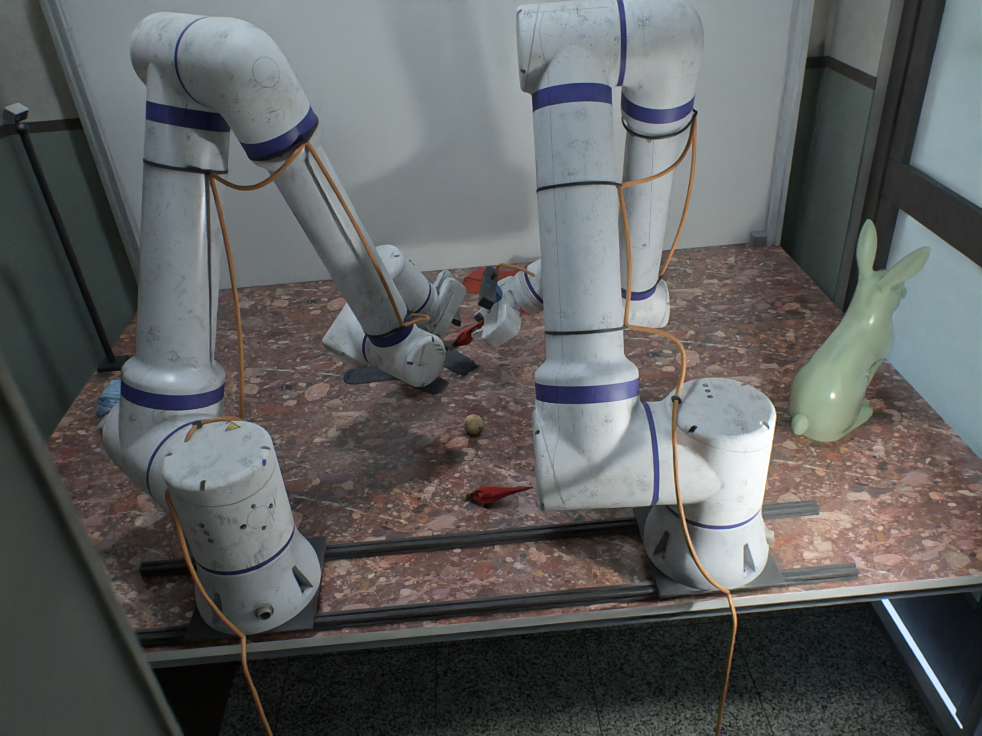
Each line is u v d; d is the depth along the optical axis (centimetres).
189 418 120.1
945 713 159.6
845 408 145.9
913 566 124.3
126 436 120.9
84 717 14.0
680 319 196.4
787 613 209.0
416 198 219.0
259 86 98.7
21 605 12.5
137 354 119.7
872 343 145.5
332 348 144.6
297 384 182.9
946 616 181.6
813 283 207.8
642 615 123.9
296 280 230.3
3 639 12.0
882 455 147.4
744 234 230.9
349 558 134.3
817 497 139.0
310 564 124.6
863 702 185.7
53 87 203.3
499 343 166.3
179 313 116.0
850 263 212.3
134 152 207.6
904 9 176.9
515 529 134.6
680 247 231.9
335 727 189.8
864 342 145.1
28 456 12.9
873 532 131.0
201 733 190.3
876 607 183.0
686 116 117.1
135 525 145.2
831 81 208.3
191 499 107.0
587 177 108.2
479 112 207.3
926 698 163.4
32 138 209.9
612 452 110.4
